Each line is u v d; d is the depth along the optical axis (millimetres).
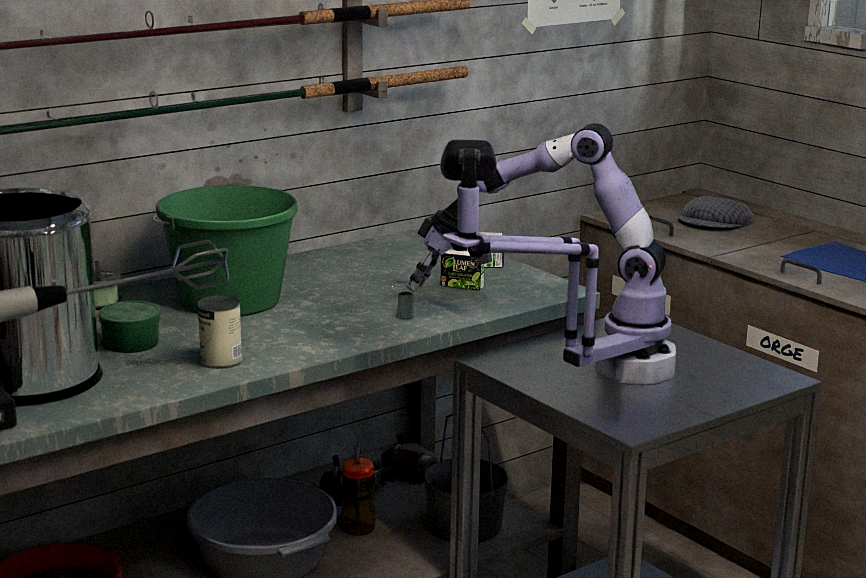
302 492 2936
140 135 2766
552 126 3429
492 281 2895
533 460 3708
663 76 3618
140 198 2803
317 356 2484
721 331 3248
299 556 2733
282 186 3000
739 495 3299
